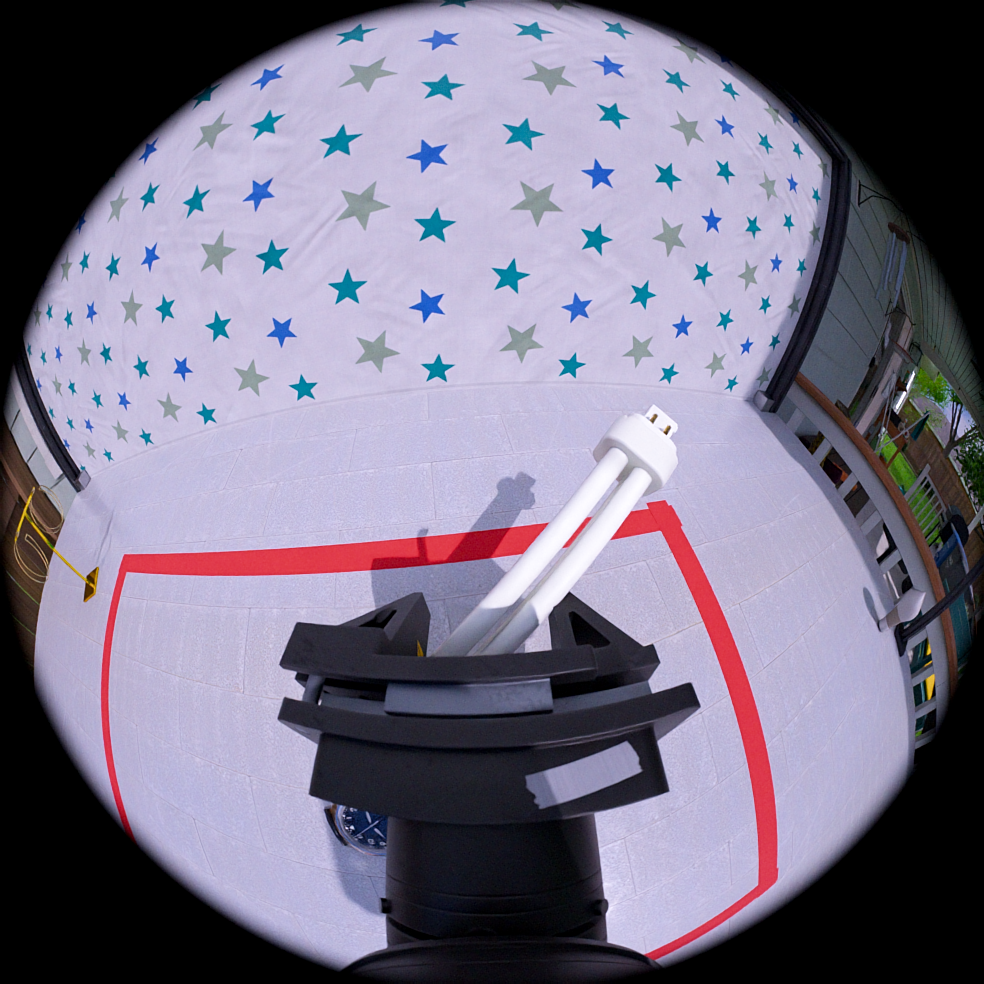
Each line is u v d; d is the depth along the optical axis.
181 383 0.275
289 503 0.283
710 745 0.151
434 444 0.350
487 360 0.401
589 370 0.440
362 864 0.085
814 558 0.269
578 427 0.389
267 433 0.355
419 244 0.262
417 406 0.398
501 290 0.326
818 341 0.616
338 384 0.376
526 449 0.354
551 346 0.399
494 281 0.315
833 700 0.139
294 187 0.158
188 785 0.072
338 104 0.085
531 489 0.315
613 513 0.117
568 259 0.301
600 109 0.126
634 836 0.108
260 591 0.218
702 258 0.292
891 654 0.133
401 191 0.205
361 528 0.272
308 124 0.094
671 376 0.467
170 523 0.244
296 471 0.312
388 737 0.051
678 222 0.251
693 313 0.369
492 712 0.059
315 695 0.063
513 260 0.296
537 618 0.110
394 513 0.286
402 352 0.366
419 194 0.213
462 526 0.282
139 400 0.248
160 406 0.279
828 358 0.698
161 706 0.112
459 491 0.308
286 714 0.052
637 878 0.076
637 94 0.093
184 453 0.325
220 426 0.357
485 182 0.213
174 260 0.142
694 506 0.315
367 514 0.282
